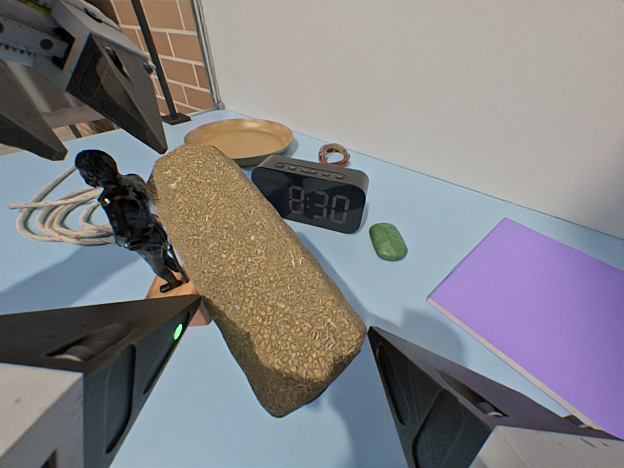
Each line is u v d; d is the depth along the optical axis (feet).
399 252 0.950
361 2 1.297
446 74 1.229
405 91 1.386
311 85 1.746
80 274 0.879
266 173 1.009
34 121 0.274
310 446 0.546
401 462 0.531
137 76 0.477
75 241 0.967
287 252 0.357
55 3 0.395
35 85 2.911
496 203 1.334
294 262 0.350
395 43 1.297
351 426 0.575
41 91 2.970
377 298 0.846
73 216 1.125
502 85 1.121
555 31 0.948
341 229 1.078
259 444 0.545
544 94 1.053
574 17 0.904
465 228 1.158
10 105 0.258
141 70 0.497
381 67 1.399
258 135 1.926
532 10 0.956
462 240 1.092
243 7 1.764
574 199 1.170
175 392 0.615
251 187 0.441
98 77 0.433
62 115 3.292
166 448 0.535
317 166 1.027
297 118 1.985
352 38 1.416
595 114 0.992
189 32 2.630
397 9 1.217
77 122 3.463
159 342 0.222
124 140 1.813
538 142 1.145
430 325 0.777
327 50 1.543
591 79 0.953
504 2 0.990
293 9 1.544
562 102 1.032
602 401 0.604
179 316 0.262
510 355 0.682
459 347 0.726
